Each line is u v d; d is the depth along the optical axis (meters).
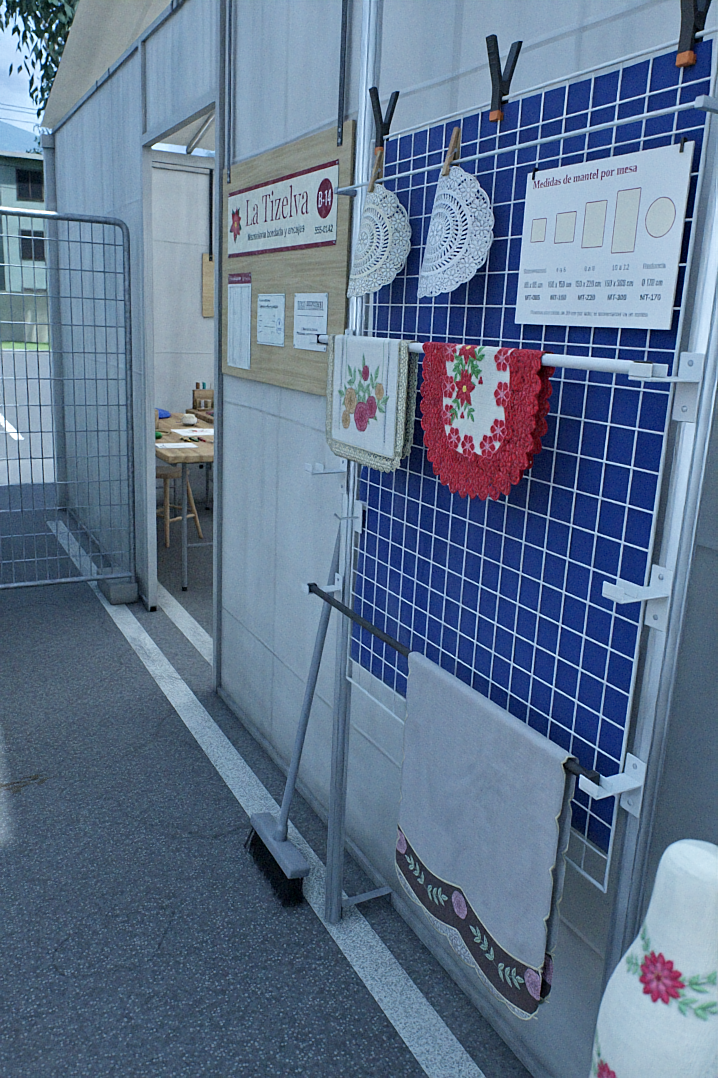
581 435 1.174
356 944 1.983
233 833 2.387
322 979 1.874
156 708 3.116
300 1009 1.790
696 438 0.998
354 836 2.318
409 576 1.609
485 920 1.308
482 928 1.317
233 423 2.920
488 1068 1.670
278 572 2.662
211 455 4.219
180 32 3.107
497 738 1.244
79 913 2.042
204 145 5.929
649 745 1.095
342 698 1.907
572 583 1.222
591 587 1.192
